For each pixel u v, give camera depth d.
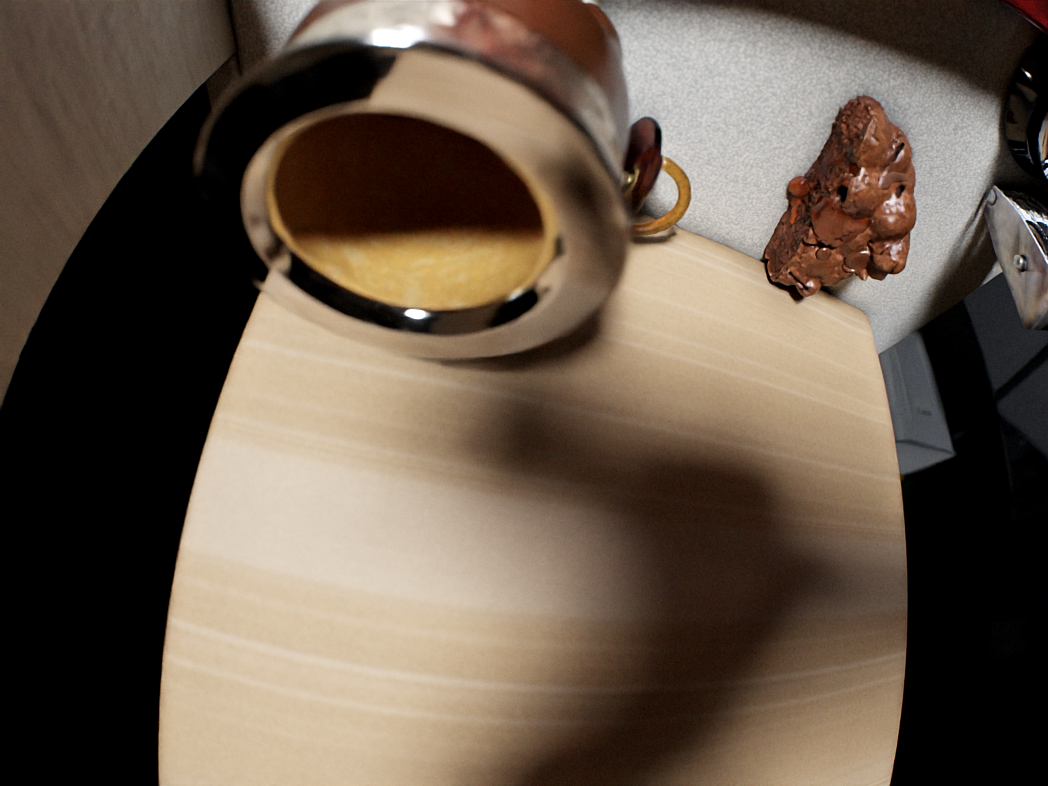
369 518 0.127
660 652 0.135
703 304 0.190
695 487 0.158
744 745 0.129
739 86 0.130
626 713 0.125
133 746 1.523
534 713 0.119
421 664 0.117
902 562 0.175
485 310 0.103
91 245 0.390
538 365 0.158
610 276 0.082
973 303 0.872
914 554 2.641
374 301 0.105
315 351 0.139
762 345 0.192
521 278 0.096
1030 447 1.799
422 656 0.118
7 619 0.864
